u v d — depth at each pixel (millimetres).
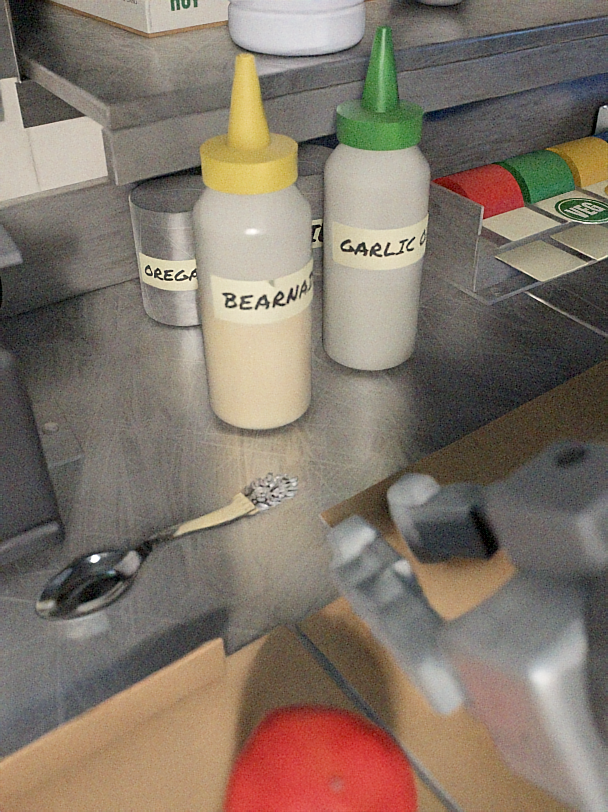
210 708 317
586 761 175
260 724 258
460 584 369
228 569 380
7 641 347
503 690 182
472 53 546
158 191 555
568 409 465
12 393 327
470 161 753
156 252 521
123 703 299
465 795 289
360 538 286
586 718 174
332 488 425
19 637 349
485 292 584
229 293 406
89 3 590
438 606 359
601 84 806
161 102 437
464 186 575
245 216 443
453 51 536
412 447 451
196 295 539
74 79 460
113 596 365
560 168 615
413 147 441
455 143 730
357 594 262
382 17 590
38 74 495
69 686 329
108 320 562
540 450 441
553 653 172
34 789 290
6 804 285
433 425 467
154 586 372
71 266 573
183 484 427
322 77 487
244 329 418
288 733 247
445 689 214
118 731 306
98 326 556
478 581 370
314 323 557
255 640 348
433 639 220
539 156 619
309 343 451
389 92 423
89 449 451
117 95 433
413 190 483
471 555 286
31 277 559
